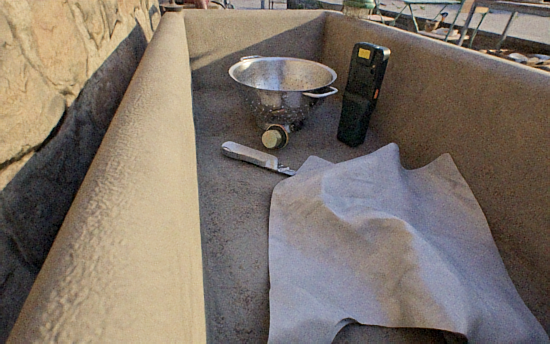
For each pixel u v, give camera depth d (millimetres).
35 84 217
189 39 731
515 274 343
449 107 434
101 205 124
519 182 349
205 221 396
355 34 661
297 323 249
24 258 174
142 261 108
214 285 318
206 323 237
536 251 340
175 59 360
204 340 203
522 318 266
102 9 404
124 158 155
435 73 451
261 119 606
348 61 707
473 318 232
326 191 374
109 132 196
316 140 601
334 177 394
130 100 222
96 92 354
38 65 225
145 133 179
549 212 321
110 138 175
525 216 347
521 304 294
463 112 412
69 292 91
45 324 83
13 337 89
